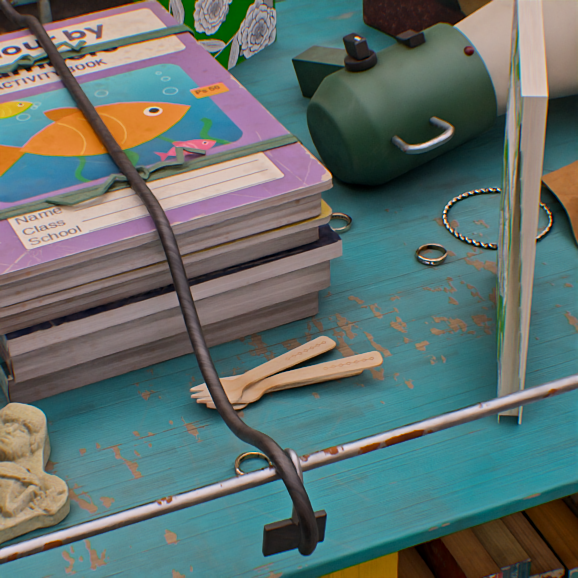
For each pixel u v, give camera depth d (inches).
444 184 41.35
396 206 40.58
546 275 37.76
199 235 33.79
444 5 45.93
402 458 32.64
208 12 45.37
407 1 47.18
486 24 40.77
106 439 33.56
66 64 38.90
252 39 47.63
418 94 39.52
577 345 35.48
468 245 38.96
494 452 32.66
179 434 33.59
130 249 33.21
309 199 34.55
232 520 31.36
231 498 31.88
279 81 46.48
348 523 31.14
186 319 32.30
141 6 42.00
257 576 30.07
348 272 38.25
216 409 34.21
